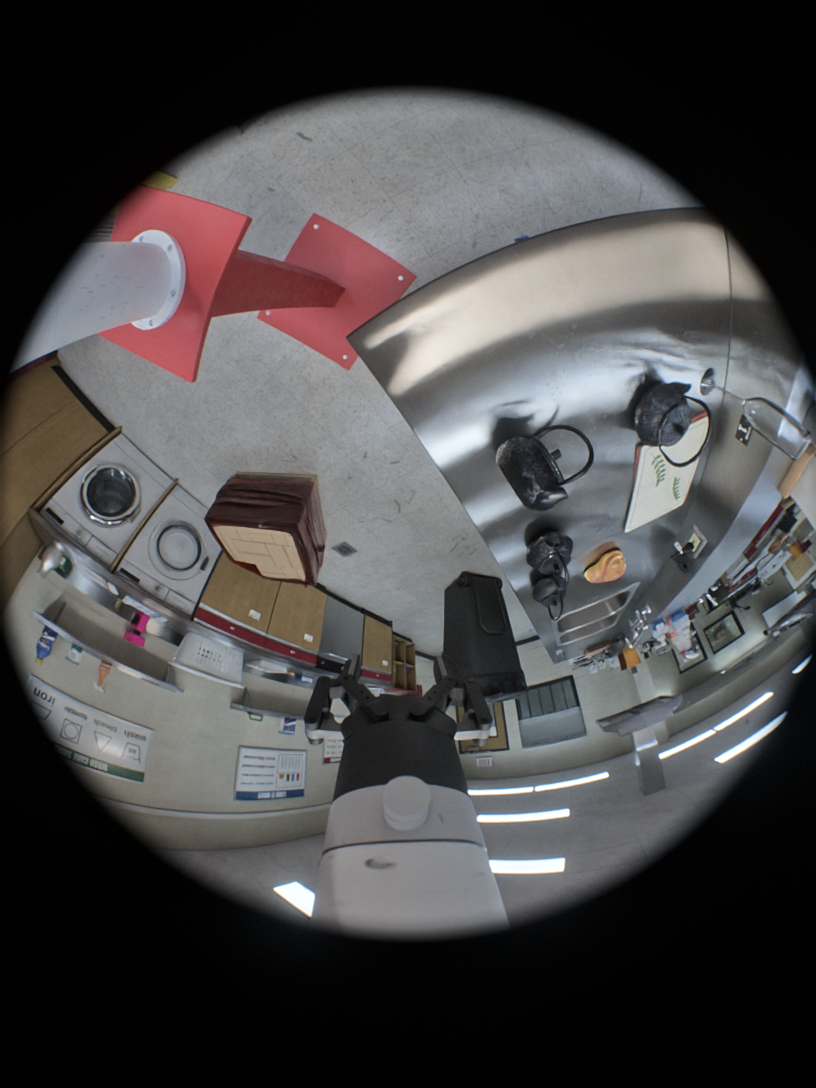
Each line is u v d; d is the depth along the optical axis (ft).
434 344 0.829
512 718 11.780
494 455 1.202
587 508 1.495
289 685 6.875
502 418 1.056
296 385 3.533
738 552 1.449
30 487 1.295
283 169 1.115
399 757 0.288
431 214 1.835
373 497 5.354
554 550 1.531
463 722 0.472
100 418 2.930
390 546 6.608
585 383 0.900
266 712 5.058
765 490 0.723
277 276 1.046
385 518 5.832
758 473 0.647
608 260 0.495
